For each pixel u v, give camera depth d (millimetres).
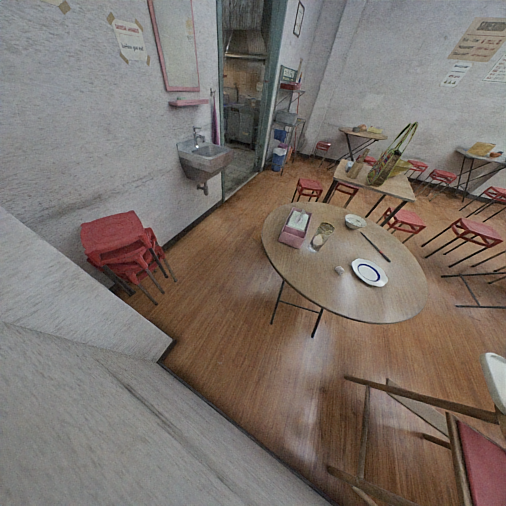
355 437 881
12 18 534
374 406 975
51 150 720
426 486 789
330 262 751
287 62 2451
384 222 1531
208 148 1497
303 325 1269
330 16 2775
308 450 836
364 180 1492
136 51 843
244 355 1098
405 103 2992
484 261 1804
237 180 2956
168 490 210
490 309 1517
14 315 318
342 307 600
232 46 3509
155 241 1114
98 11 684
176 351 1081
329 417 926
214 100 1413
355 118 3425
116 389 359
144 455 237
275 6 1858
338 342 1205
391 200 2931
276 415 913
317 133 3785
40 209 762
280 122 2726
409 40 2577
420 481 798
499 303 1573
